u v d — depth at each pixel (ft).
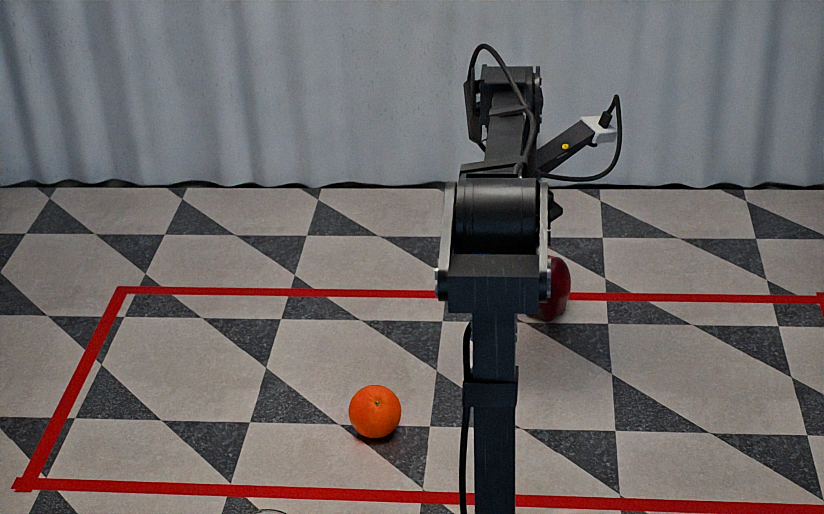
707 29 6.623
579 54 6.814
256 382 5.810
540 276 3.162
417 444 5.391
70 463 5.401
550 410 5.536
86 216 7.183
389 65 6.920
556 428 5.433
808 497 5.005
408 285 6.422
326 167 7.298
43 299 6.484
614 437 5.365
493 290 3.166
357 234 6.867
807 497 5.006
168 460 5.385
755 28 6.621
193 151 7.382
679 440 5.328
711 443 5.302
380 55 6.898
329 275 6.538
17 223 7.156
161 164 7.380
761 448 5.260
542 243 3.233
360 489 5.173
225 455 5.394
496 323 3.198
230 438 5.486
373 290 6.399
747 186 7.081
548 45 6.774
